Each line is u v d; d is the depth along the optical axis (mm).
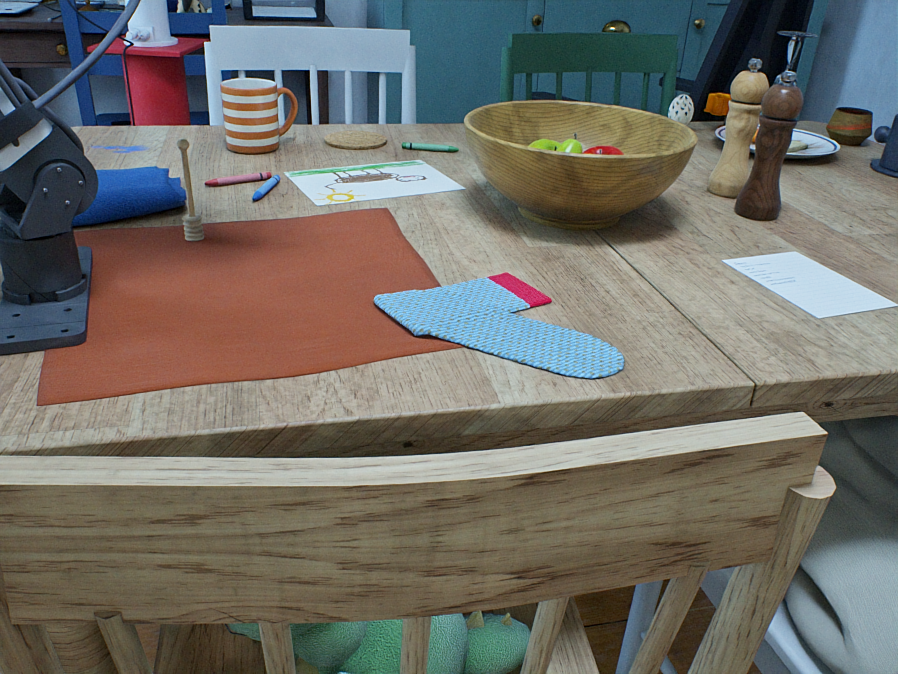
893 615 738
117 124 2432
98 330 675
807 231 984
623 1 2619
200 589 333
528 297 766
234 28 1449
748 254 905
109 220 892
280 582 334
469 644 695
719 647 440
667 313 758
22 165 635
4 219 681
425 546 332
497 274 821
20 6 2347
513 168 874
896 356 701
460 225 946
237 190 1023
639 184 866
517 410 607
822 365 680
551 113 1074
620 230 956
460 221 958
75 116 2823
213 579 331
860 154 1342
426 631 378
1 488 304
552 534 344
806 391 666
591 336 700
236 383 612
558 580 359
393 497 317
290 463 322
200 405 583
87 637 717
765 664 831
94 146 1172
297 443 576
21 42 2258
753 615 416
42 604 333
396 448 715
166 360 636
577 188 859
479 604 354
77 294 707
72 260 700
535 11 2571
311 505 315
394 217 960
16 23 2201
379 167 1140
